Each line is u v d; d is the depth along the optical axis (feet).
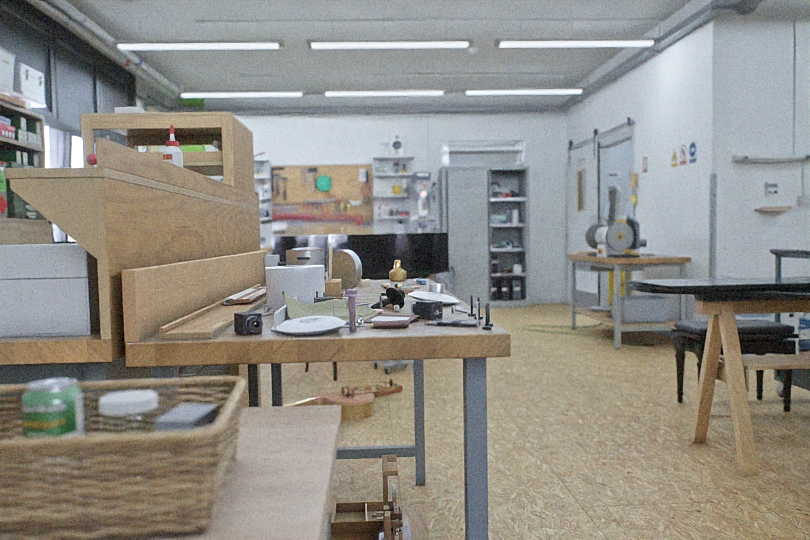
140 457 2.128
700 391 10.549
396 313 5.231
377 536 6.351
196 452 2.146
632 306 19.682
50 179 3.853
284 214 31.864
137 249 4.397
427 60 25.917
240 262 7.237
